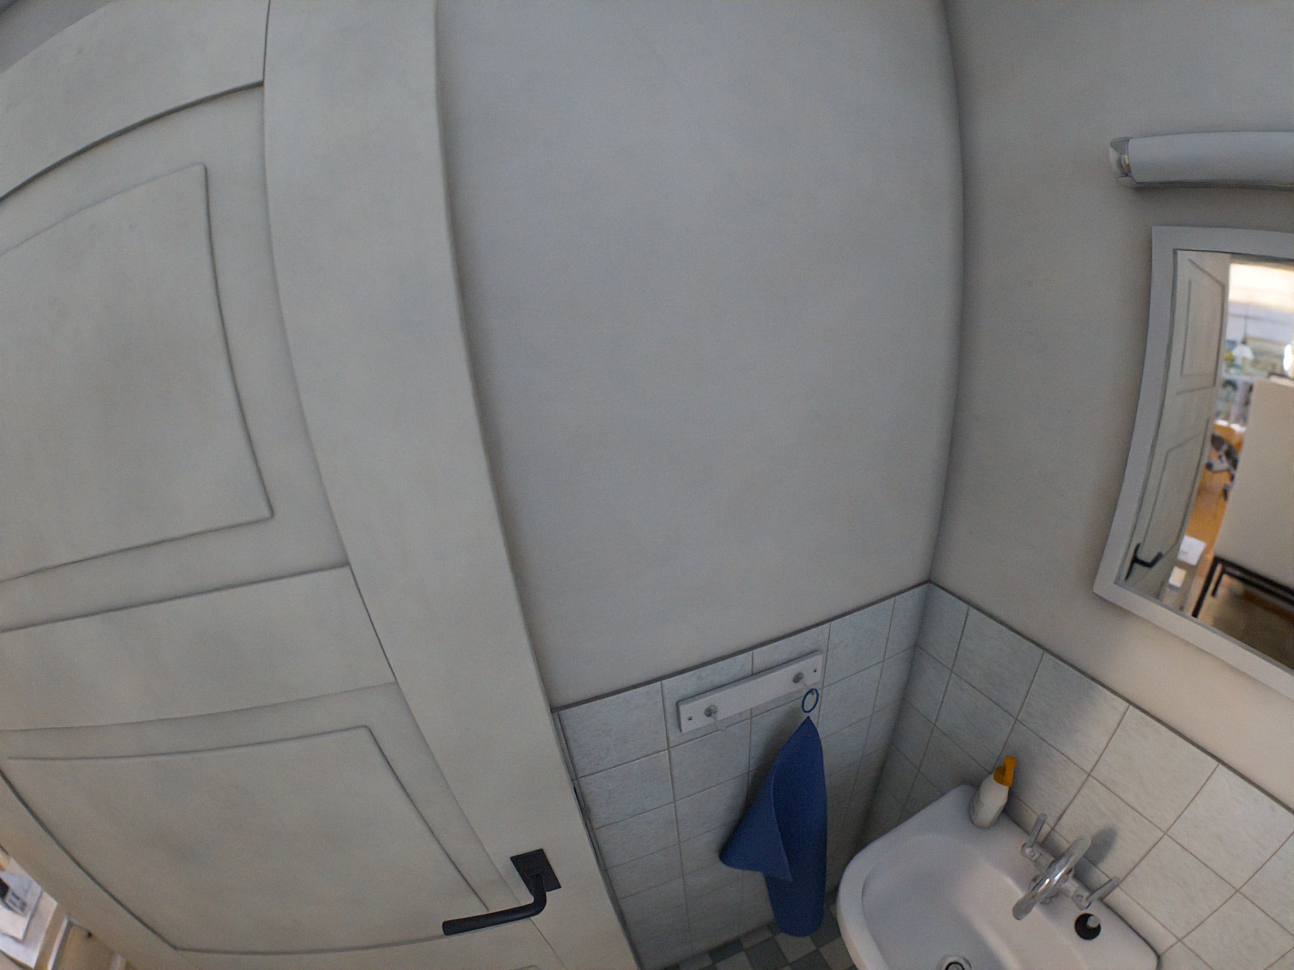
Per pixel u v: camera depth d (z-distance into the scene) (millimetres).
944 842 633
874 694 840
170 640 251
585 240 421
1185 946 266
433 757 373
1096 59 307
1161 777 383
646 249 444
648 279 455
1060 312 481
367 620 309
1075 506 514
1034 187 459
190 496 237
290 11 163
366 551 295
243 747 298
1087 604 509
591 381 468
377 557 299
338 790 341
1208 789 314
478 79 334
